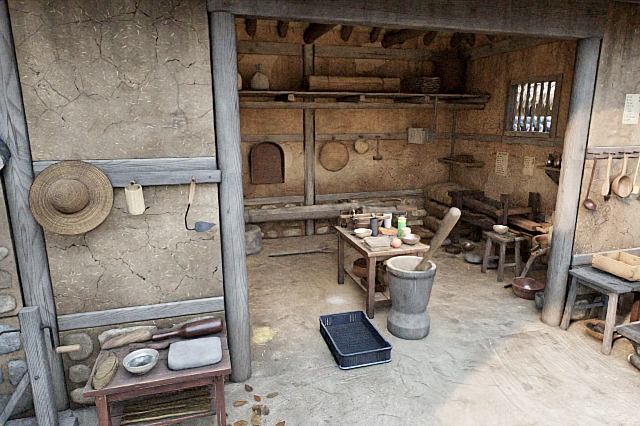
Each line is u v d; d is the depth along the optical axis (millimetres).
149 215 2274
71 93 2047
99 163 2135
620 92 3026
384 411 2351
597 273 3099
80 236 2197
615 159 3150
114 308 2327
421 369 2744
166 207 2291
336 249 5255
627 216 3314
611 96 3010
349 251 5175
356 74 5591
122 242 2264
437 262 4777
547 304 3319
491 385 2579
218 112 2255
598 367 2764
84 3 1983
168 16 2096
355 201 5961
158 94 2159
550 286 3280
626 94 3043
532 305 3678
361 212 5241
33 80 1991
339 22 2382
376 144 5890
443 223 2600
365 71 5617
